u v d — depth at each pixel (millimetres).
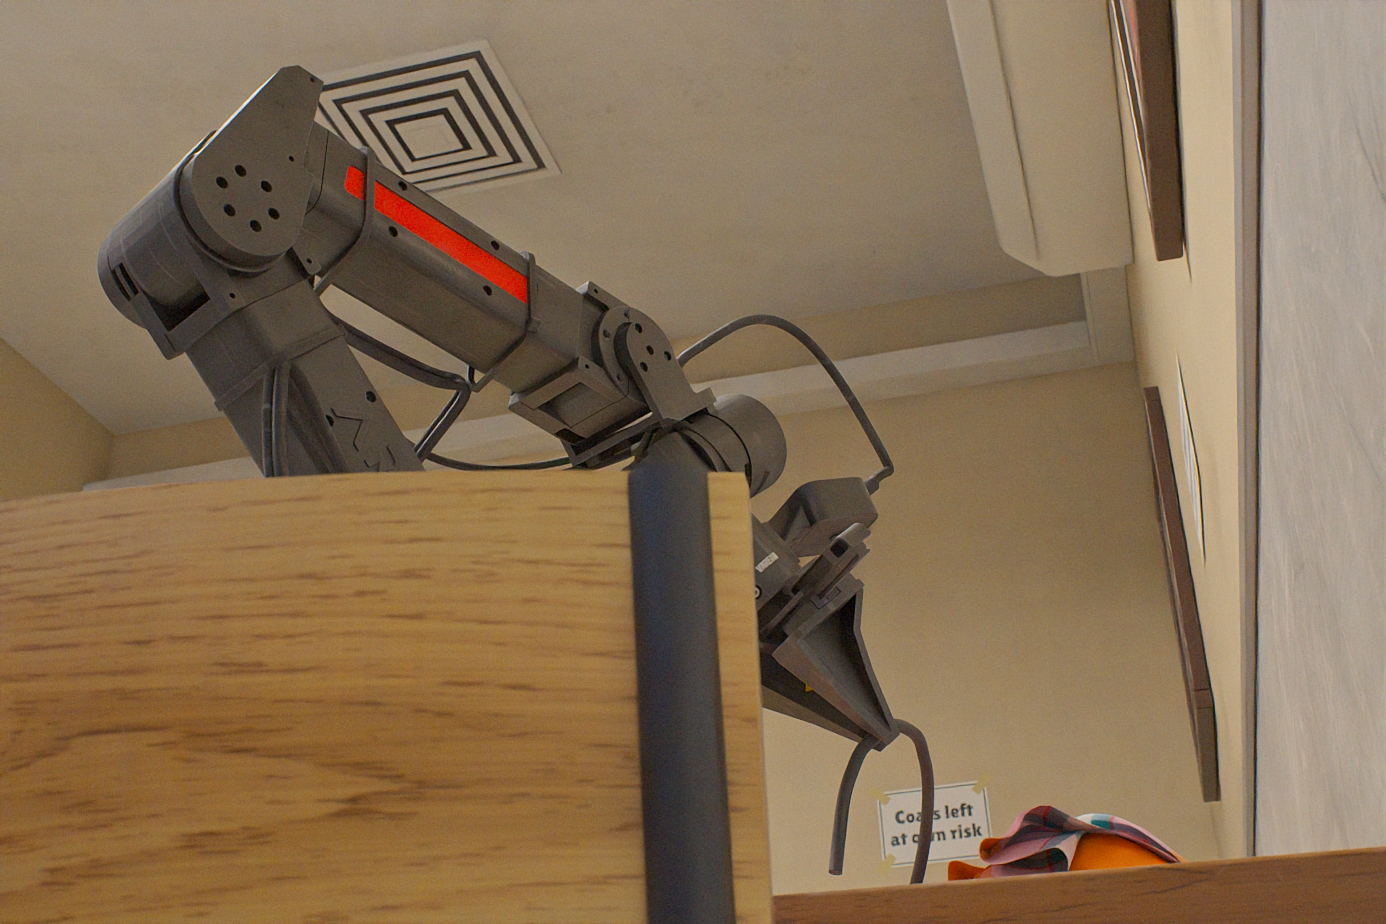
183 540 439
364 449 760
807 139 3291
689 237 3567
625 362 903
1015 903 584
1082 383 3539
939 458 3555
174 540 439
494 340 876
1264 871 565
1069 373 3559
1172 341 1842
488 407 3974
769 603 912
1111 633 3265
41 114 3224
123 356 3969
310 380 752
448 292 846
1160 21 1153
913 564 3458
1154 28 1159
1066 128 2389
